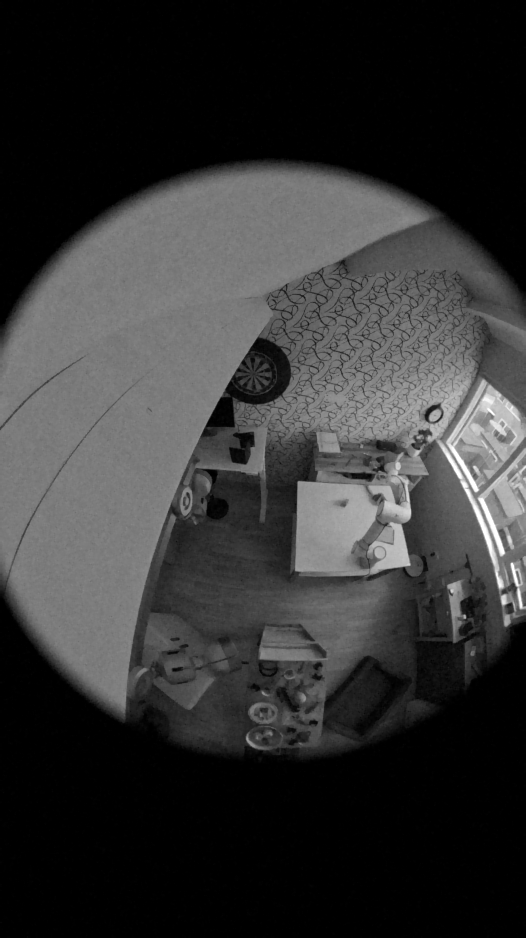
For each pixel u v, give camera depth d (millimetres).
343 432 2131
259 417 2070
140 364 178
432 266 291
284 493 2850
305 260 416
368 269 701
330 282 1039
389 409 1830
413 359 1380
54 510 78
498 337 816
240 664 148
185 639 1157
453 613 942
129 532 129
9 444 52
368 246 488
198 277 165
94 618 72
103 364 134
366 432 2096
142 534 139
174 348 236
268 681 744
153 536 148
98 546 101
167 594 1802
